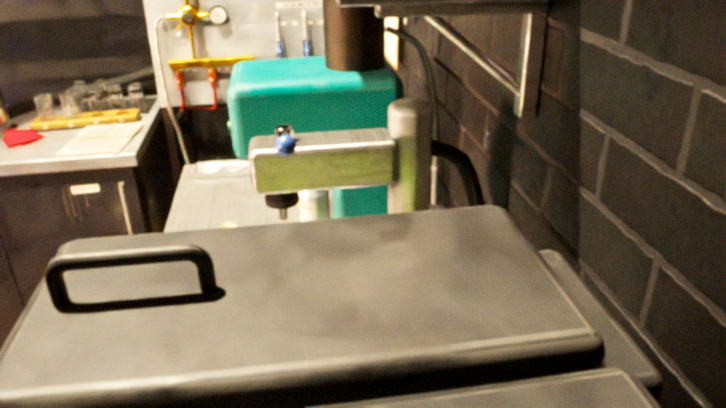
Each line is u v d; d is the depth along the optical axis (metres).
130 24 2.377
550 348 0.350
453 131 1.053
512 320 0.368
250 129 0.939
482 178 0.917
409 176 0.758
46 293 0.401
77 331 0.364
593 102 0.570
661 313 0.486
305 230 0.476
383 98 0.949
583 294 0.475
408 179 0.760
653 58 0.470
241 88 0.914
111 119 2.114
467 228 0.475
